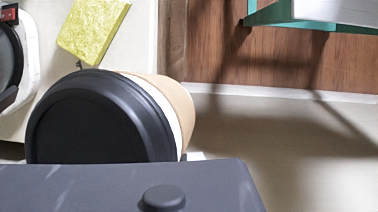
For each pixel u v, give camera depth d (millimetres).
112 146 106
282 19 471
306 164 571
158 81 145
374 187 458
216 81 1335
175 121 128
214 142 689
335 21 386
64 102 109
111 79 109
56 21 436
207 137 720
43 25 440
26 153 114
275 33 1258
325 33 1228
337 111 990
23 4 435
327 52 1246
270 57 1284
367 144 670
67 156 111
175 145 112
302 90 1265
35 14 437
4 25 405
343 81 1265
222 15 1267
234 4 1250
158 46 609
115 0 390
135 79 126
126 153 105
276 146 669
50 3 431
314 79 1281
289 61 1277
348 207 406
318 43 1243
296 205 426
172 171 52
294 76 1289
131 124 101
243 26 1268
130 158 105
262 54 1285
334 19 386
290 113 950
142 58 435
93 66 446
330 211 402
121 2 390
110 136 106
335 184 483
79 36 406
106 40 407
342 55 1239
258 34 1268
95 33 402
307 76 1282
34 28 427
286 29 1248
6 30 407
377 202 409
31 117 111
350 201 423
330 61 1253
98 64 444
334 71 1260
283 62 1282
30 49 419
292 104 1073
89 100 104
